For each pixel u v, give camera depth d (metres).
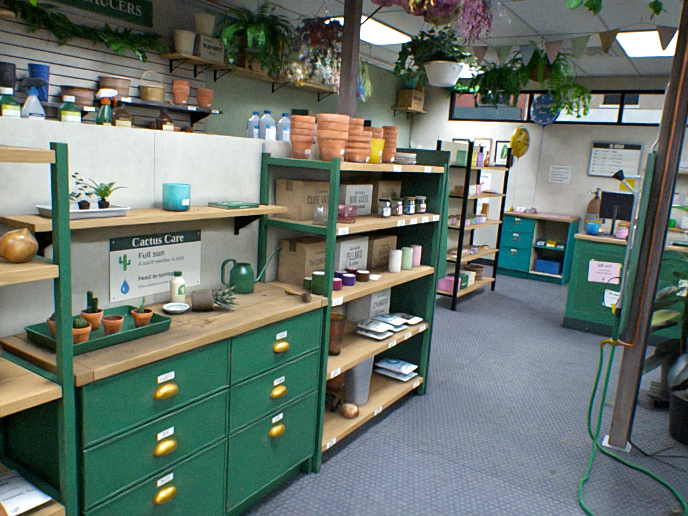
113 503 1.718
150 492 1.837
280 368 2.324
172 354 1.806
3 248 1.405
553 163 7.849
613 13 4.443
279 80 5.198
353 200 3.044
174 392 1.820
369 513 2.434
